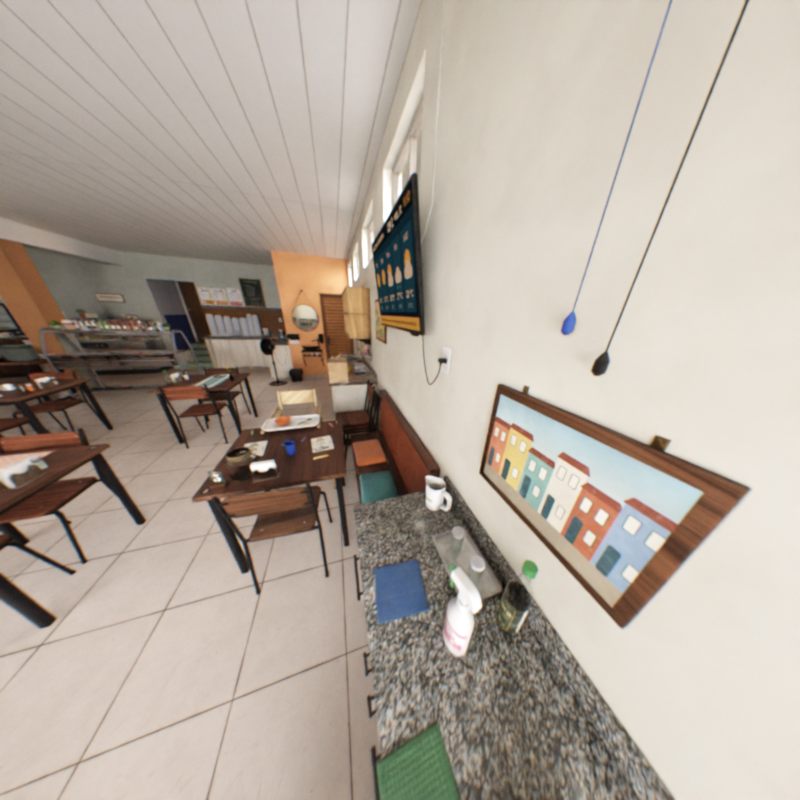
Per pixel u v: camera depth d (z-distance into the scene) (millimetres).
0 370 5032
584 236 415
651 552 351
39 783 831
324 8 918
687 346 307
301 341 5592
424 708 486
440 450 1149
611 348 392
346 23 963
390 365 2046
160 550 1639
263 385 5306
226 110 1408
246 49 1073
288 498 1177
